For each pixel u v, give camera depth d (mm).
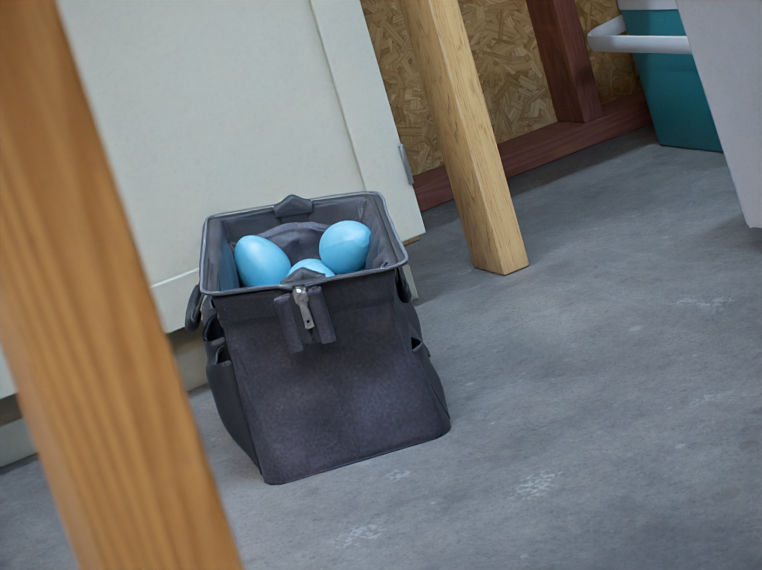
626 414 1738
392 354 1814
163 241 2128
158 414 498
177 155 2122
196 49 2115
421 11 2255
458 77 2255
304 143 2183
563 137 2875
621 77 3006
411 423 1818
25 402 511
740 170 2070
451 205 2779
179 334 2209
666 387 1777
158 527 502
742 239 2180
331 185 2204
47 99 475
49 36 473
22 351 484
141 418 496
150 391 496
